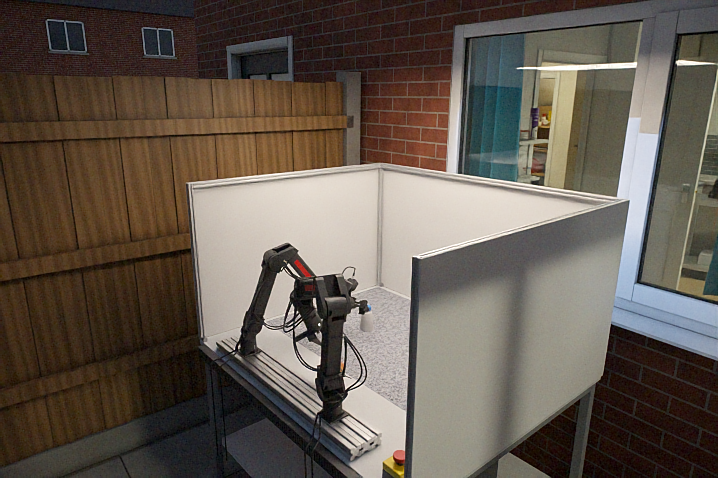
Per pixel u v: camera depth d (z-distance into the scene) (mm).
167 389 2644
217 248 2112
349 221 2553
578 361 1717
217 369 1970
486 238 1227
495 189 2109
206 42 4556
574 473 2005
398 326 2281
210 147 2508
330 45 3141
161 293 2511
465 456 1363
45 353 2247
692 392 1816
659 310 1864
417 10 2539
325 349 1488
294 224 2339
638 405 1979
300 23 3356
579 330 1668
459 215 2278
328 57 3177
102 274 2322
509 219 2083
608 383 2063
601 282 1701
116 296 2386
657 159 1792
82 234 2234
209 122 2436
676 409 1869
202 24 4561
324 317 1430
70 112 2105
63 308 2258
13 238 2083
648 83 1757
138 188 2336
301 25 3351
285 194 2273
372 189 2609
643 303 1893
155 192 2393
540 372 1548
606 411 2090
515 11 2117
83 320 2321
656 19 1706
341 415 1566
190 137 2431
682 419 1858
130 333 2466
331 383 1537
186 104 2386
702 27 1608
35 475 2320
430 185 2378
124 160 2272
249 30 3907
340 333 1477
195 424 2775
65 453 2381
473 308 1236
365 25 2859
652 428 1951
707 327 1748
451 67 2431
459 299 1190
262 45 3764
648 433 1966
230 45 4198
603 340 1822
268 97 2633
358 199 2561
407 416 1191
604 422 2105
